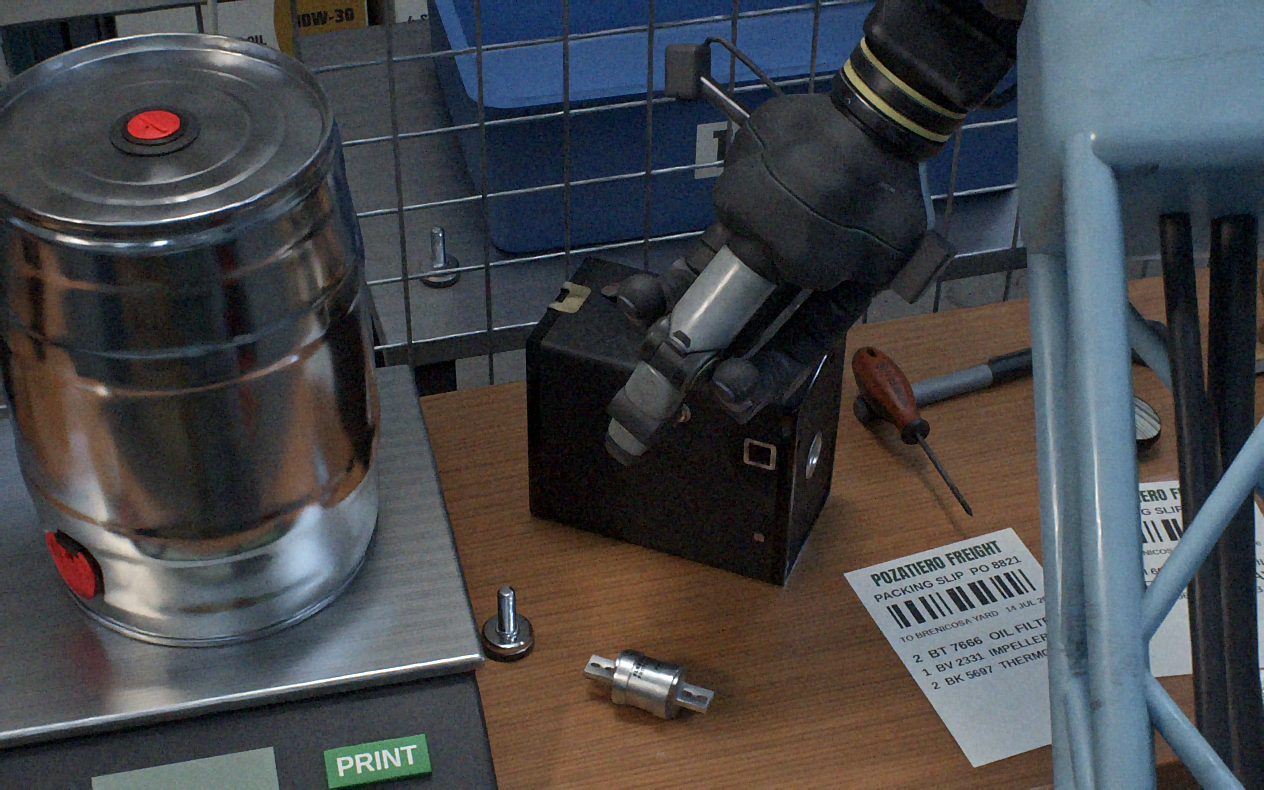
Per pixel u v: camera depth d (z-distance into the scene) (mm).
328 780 990
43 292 898
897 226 948
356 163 1536
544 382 1119
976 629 1120
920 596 1140
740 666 1099
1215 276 446
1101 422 401
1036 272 484
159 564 981
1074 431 441
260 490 965
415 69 1640
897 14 918
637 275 971
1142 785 389
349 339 969
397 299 1409
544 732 1063
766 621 1125
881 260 954
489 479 1210
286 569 1006
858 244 947
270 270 906
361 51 1660
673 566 1156
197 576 988
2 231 895
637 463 1020
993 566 1158
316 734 1005
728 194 946
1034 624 1123
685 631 1118
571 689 1085
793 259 935
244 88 961
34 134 929
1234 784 390
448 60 1521
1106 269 405
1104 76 410
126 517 963
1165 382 479
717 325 956
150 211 885
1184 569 397
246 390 928
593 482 1150
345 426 988
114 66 976
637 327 995
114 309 891
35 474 984
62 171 907
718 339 960
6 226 891
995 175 1499
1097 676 396
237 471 952
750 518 1120
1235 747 430
